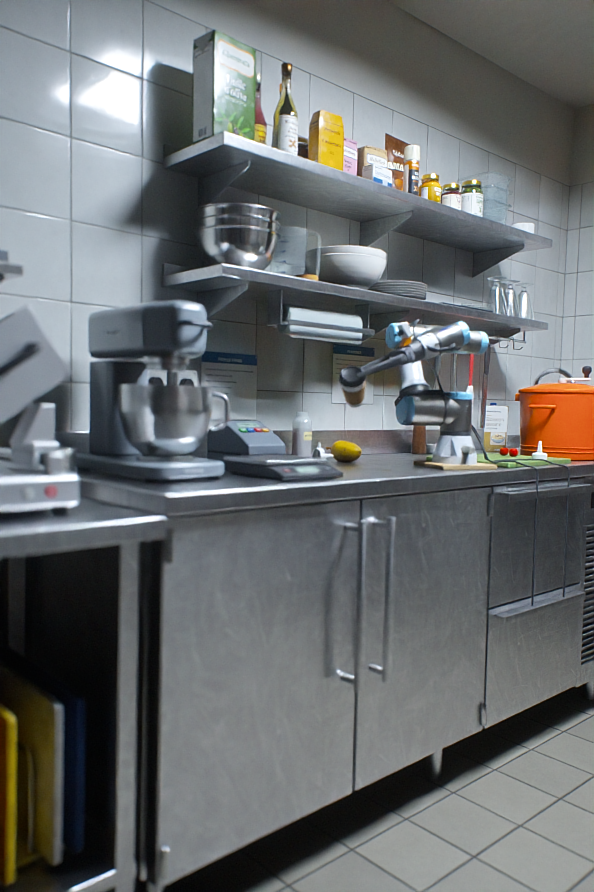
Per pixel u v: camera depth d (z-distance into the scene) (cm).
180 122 206.7
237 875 169.2
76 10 185.1
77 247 188.6
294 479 168.6
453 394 210.0
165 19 201.8
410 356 183.0
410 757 191.2
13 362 120.3
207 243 196.6
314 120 217.8
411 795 205.4
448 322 273.5
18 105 176.9
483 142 302.6
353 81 250.9
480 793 207.5
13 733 130.0
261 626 154.3
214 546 144.8
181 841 143.9
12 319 124.7
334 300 223.6
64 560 166.6
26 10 177.0
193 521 141.1
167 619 138.5
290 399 240.6
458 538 199.8
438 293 289.5
